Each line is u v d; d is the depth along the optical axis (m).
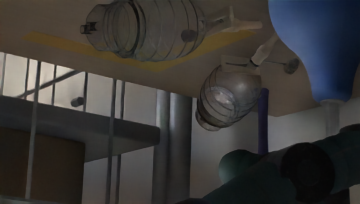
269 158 0.216
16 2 0.454
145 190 0.860
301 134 0.677
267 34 0.487
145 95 0.896
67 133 0.698
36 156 0.696
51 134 0.705
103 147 0.751
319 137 0.659
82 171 0.723
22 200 0.622
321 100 0.347
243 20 0.466
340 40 0.339
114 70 0.575
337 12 0.334
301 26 0.342
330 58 0.342
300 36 0.346
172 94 0.734
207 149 0.782
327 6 0.334
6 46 0.533
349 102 0.638
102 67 0.569
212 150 0.775
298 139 0.679
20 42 0.523
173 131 0.721
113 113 0.689
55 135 0.709
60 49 0.534
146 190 0.858
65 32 0.500
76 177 0.718
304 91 0.606
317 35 0.340
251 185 0.203
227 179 0.262
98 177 0.949
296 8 0.341
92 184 0.958
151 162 0.860
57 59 0.556
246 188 0.202
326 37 0.339
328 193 0.208
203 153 0.787
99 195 0.939
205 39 0.500
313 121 0.668
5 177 0.673
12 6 0.460
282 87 0.598
